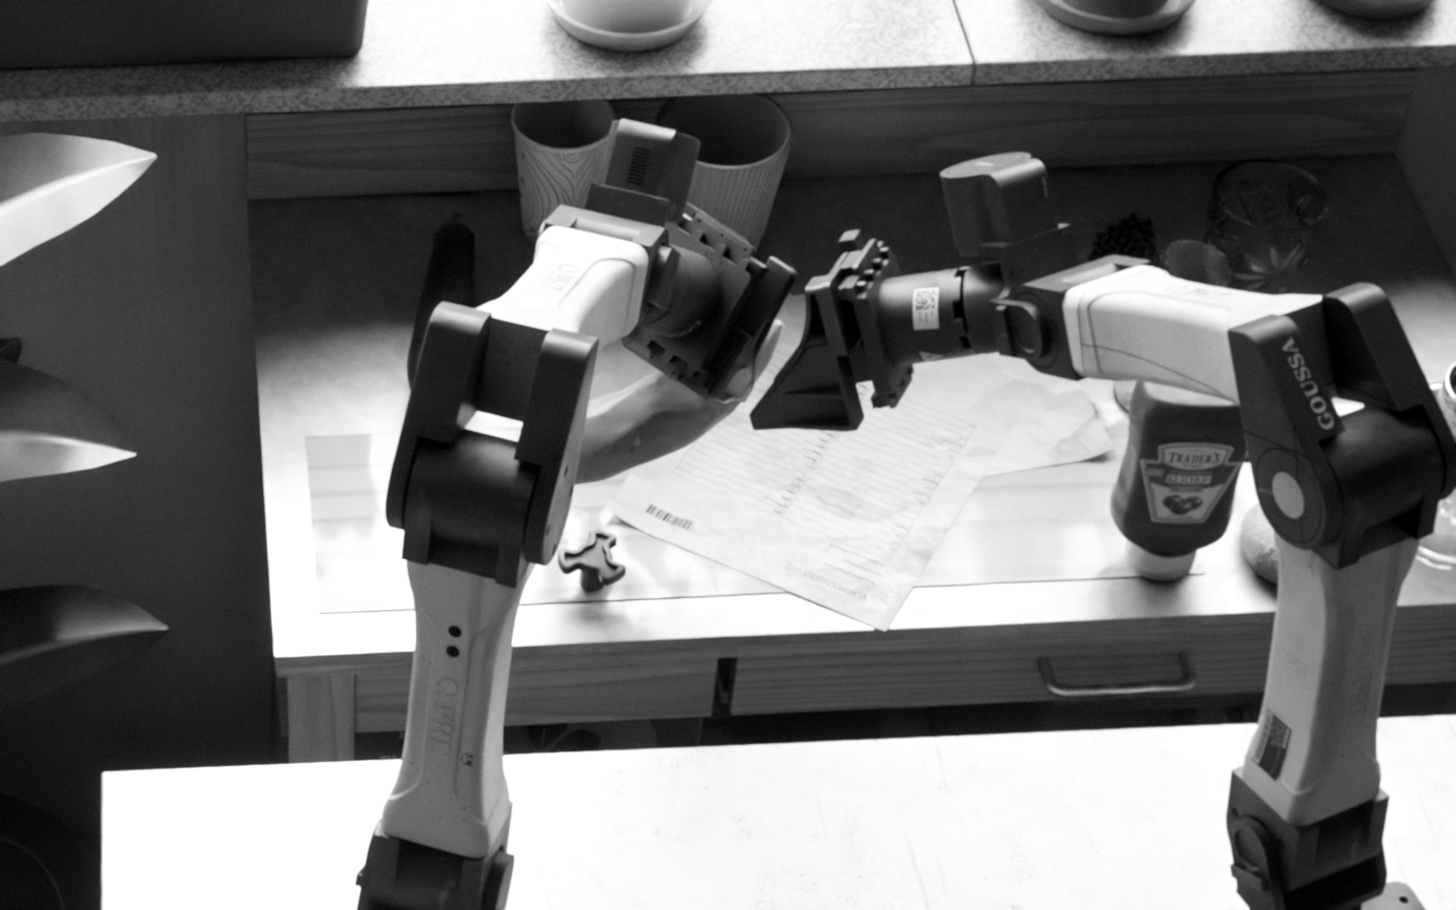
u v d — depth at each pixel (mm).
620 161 1973
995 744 2088
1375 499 1711
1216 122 2520
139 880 2012
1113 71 2375
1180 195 2517
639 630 2181
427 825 1828
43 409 2108
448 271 2398
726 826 2040
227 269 2593
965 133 2514
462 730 1789
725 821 2043
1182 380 1830
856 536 2242
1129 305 1861
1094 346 1895
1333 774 1827
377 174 2511
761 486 2279
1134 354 1868
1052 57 2368
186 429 2712
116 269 2587
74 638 2385
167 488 2758
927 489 2276
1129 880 2005
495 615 1741
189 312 2623
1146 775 2067
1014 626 2185
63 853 2683
